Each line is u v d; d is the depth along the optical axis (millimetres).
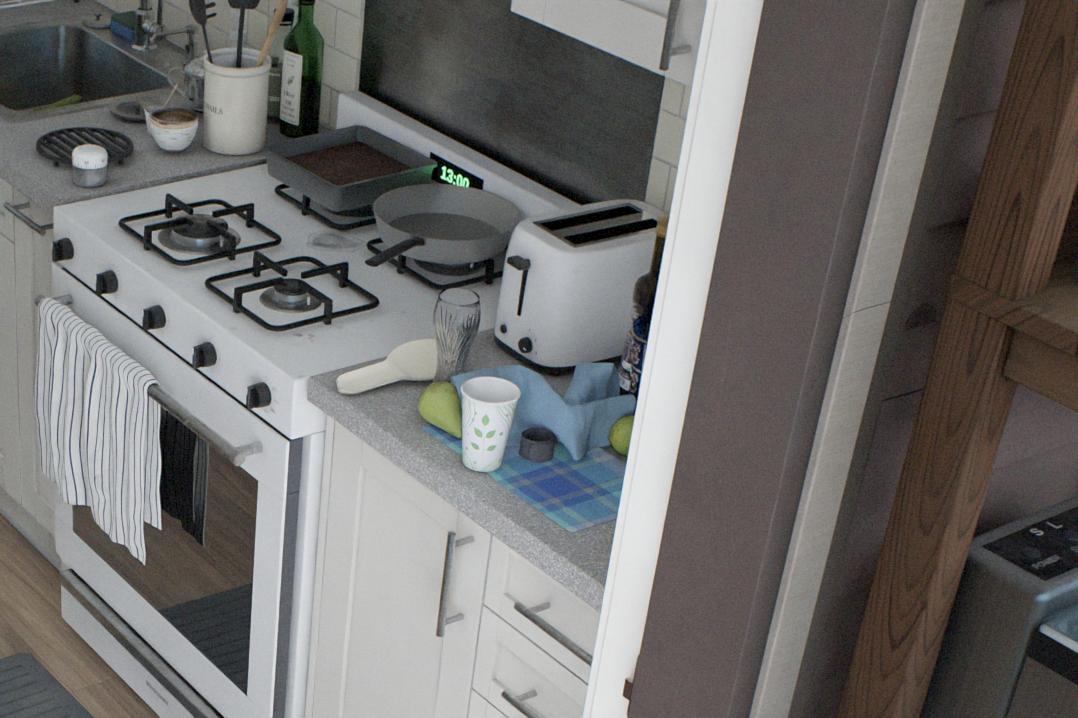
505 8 3253
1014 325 1753
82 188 3495
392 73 3563
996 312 1766
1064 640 1880
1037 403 2067
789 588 1945
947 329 1820
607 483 2667
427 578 2875
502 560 2691
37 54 4266
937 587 1929
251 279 3208
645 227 2940
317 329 3060
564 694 2668
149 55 4097
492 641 2765
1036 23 1654
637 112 3058
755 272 1817
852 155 1683
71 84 4317
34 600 4071
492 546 2702
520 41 3244
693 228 1904
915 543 1924
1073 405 1741
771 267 1798
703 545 1980
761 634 1978
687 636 2040
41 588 4108
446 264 3253
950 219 1817
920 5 1623
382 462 2878
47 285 3700
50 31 4257
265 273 3229
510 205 3257
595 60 3106
